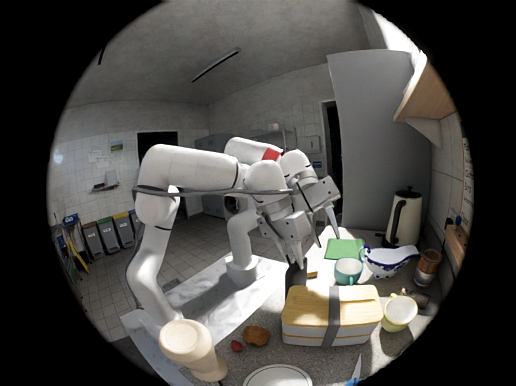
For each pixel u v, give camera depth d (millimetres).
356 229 728
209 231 3148
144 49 1177
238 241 611
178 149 287
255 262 663
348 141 697
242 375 173
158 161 264
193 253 2327
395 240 439
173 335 134
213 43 1537
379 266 356
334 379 131
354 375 120
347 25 1068
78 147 1655
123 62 1205
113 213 2391
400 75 439
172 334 135
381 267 352
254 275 639
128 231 2373
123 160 2523
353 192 733
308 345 231
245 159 499
